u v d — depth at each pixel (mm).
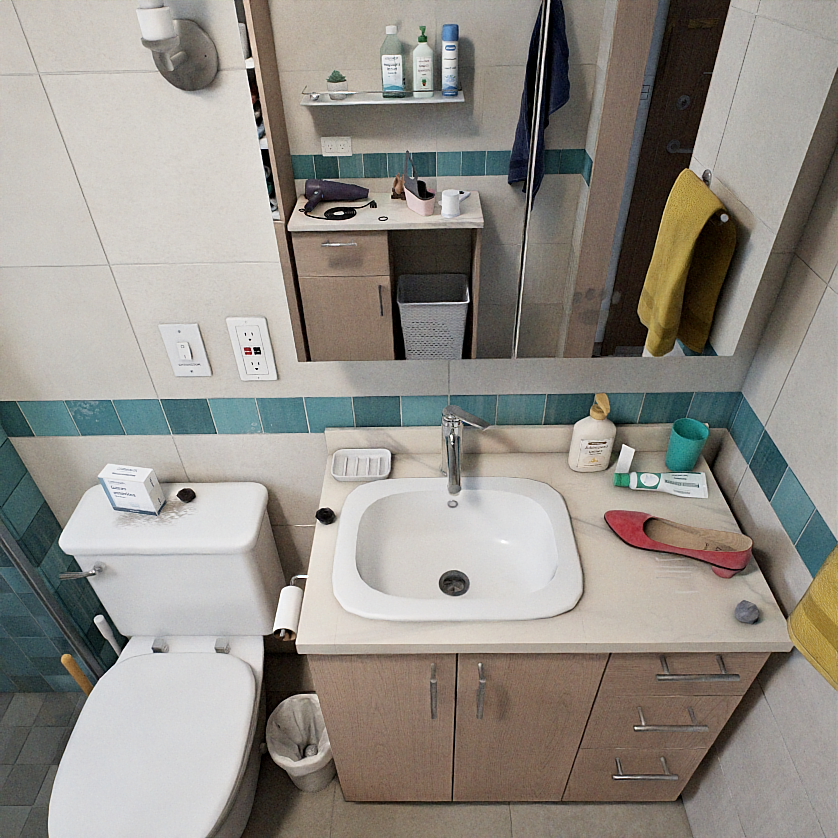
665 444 1336
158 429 1341
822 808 1014
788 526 1101
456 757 1344
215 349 1208
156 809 1195
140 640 1527
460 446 1229
